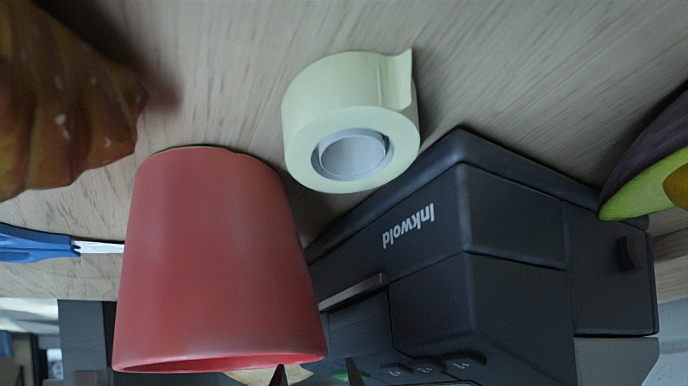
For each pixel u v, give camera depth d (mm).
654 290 262
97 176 181
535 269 182
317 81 127
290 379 360
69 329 430
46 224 223
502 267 168
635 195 175
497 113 160
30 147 101
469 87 145
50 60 94
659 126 148
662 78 148
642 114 169
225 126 155
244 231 160
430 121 162
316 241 263
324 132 135
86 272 308
